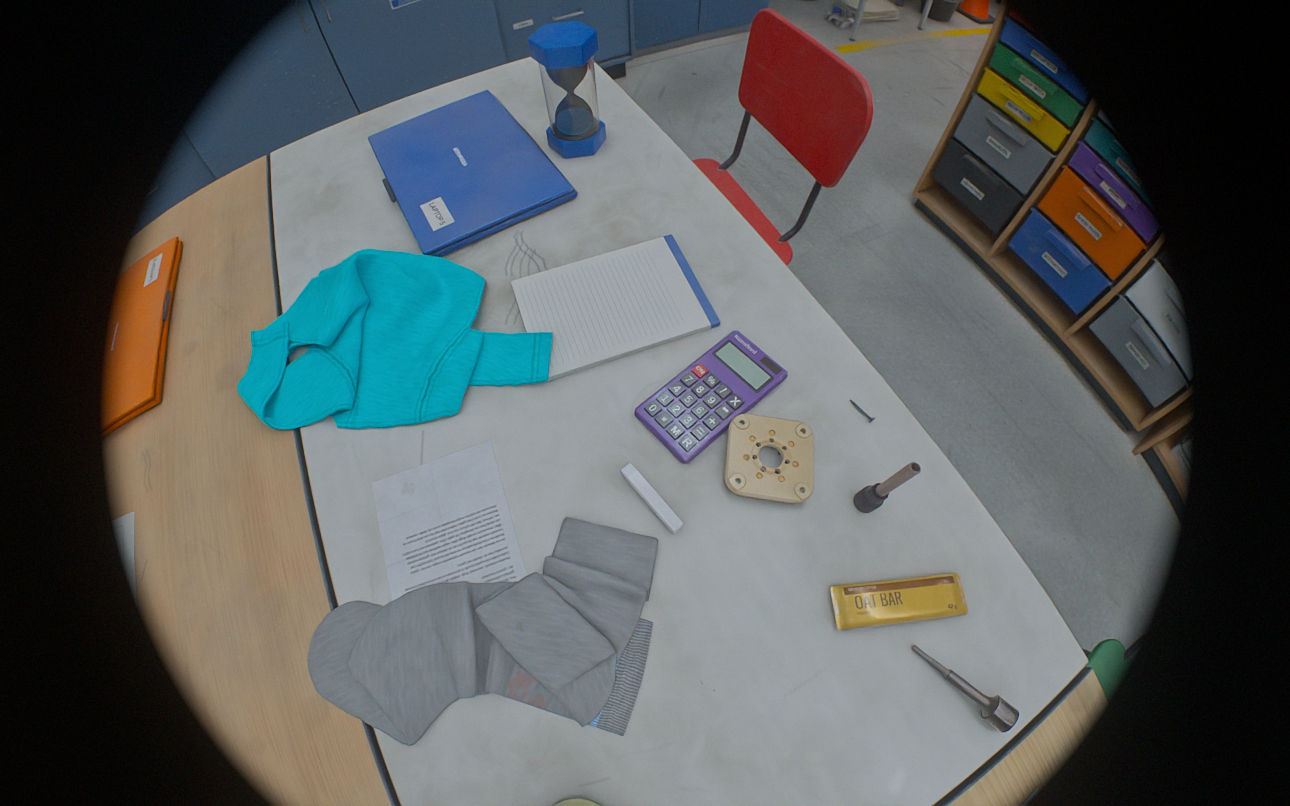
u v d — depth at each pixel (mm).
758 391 488
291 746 354
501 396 504
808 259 1543
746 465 447
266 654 388
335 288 508
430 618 403
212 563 424
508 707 375
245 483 462
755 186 1704
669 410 478
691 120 1894
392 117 747
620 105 738
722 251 590
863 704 370
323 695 373
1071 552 1106
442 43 1550
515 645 379
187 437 487
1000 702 345
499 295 565
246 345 542
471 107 712
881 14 2340
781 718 368
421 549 433
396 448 479
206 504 452
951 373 1346
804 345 527
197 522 443
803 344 527
